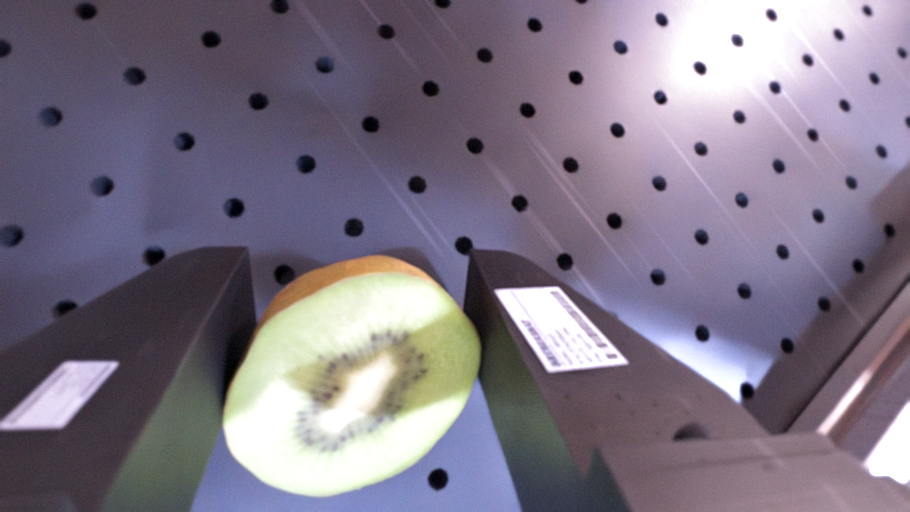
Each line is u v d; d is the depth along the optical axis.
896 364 0.154
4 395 0.061
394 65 0.152
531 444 0.075
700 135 0.172
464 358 0.104
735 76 0.181
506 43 0.162
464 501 0.130
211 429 0.083
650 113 0.169
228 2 0.144
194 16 0.141
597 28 0.172
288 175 0.137
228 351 0.093
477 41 0.160
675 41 0.179
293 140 0.140
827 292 0.170
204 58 0.139
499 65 0.160
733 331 0.159
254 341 0.086
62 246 0.121
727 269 0.163
